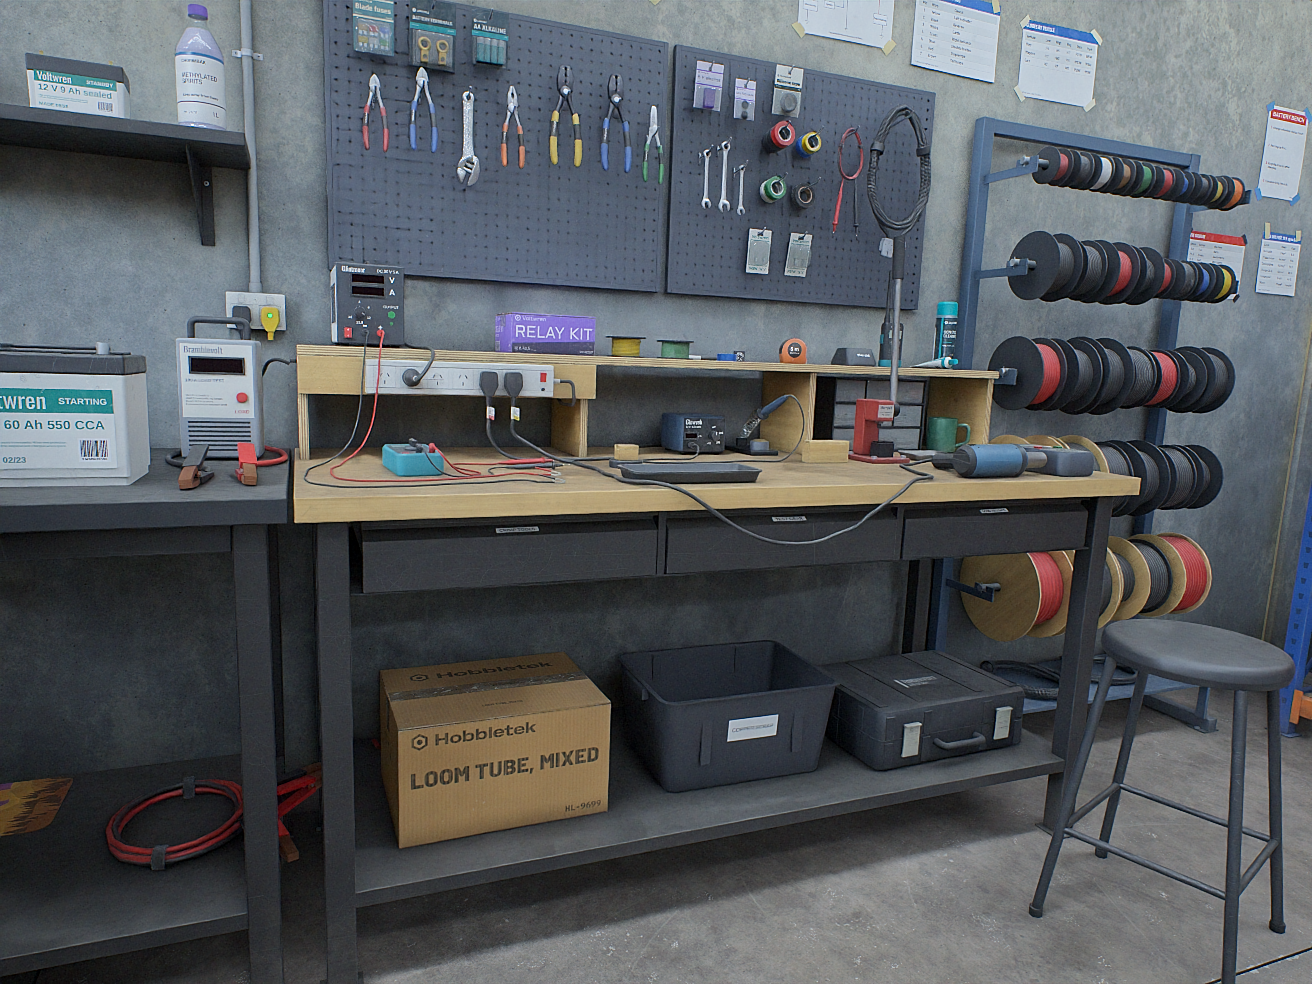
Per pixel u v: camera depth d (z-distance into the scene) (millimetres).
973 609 2660
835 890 1880
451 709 1681
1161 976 1647
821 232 2367
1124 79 2704
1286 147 3021
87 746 1914
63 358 1304
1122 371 2504
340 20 1851
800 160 2309
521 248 2071
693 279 2249
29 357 1289
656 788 1890
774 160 2280
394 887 1513
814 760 1984
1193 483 2667
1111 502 2013
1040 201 2659
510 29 1982
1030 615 2452
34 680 1855
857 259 2425
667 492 1538
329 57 1854
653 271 2205
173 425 1876
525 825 1718
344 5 1849
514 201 2047
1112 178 2457
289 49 1843
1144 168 2478
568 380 1892
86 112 1579
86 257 1768
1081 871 1986
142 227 1796
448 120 1964
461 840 1660
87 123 1527
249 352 1674
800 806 1836
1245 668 1564
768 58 2251
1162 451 2670
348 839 1464
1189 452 2715
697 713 1833
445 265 2012
